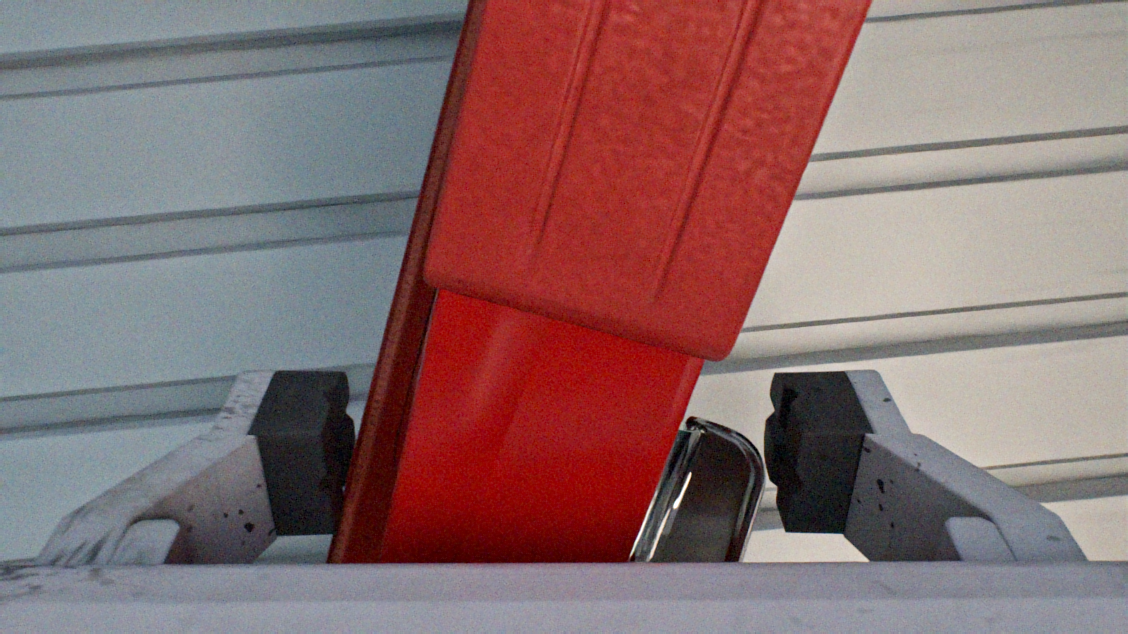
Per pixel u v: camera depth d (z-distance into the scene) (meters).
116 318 0.232
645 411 0.101
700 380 0.236
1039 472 0.253
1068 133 0.234
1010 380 0.238
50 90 0.238
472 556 0.107
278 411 0.126
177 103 0.228
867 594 0.088
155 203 0.229
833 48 0.083
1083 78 0.232
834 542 0.241
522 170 0.089
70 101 0.227
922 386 0.238
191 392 0.246
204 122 0.228
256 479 0.124
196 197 0.230
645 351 0.099
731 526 0.151
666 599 0.087
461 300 0.098
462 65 0.129
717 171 0.088
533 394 0.101
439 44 0.239
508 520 0.105
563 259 0.093
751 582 0.089
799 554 0.241
